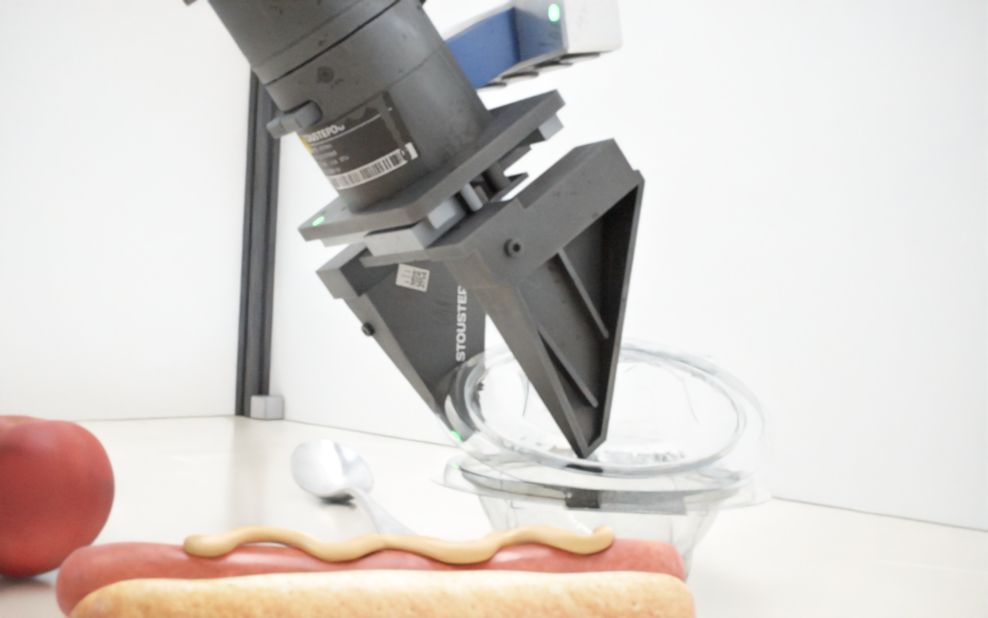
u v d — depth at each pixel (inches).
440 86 19.58
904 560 25.06
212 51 43.99
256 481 30.89
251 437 39.34
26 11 39.67
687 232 34.07
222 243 44.60
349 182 19.89
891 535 27.76
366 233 20.50
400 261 19.66
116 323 42.12
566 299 19.74
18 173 39.74
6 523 19.11
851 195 31.05
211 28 43.93
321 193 43.62
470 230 18.27
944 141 29.58
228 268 44.80
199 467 32.69
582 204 18.87
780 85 32.35
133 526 24.70
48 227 40.45
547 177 19.28
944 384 29.48
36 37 39.91
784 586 22.24
